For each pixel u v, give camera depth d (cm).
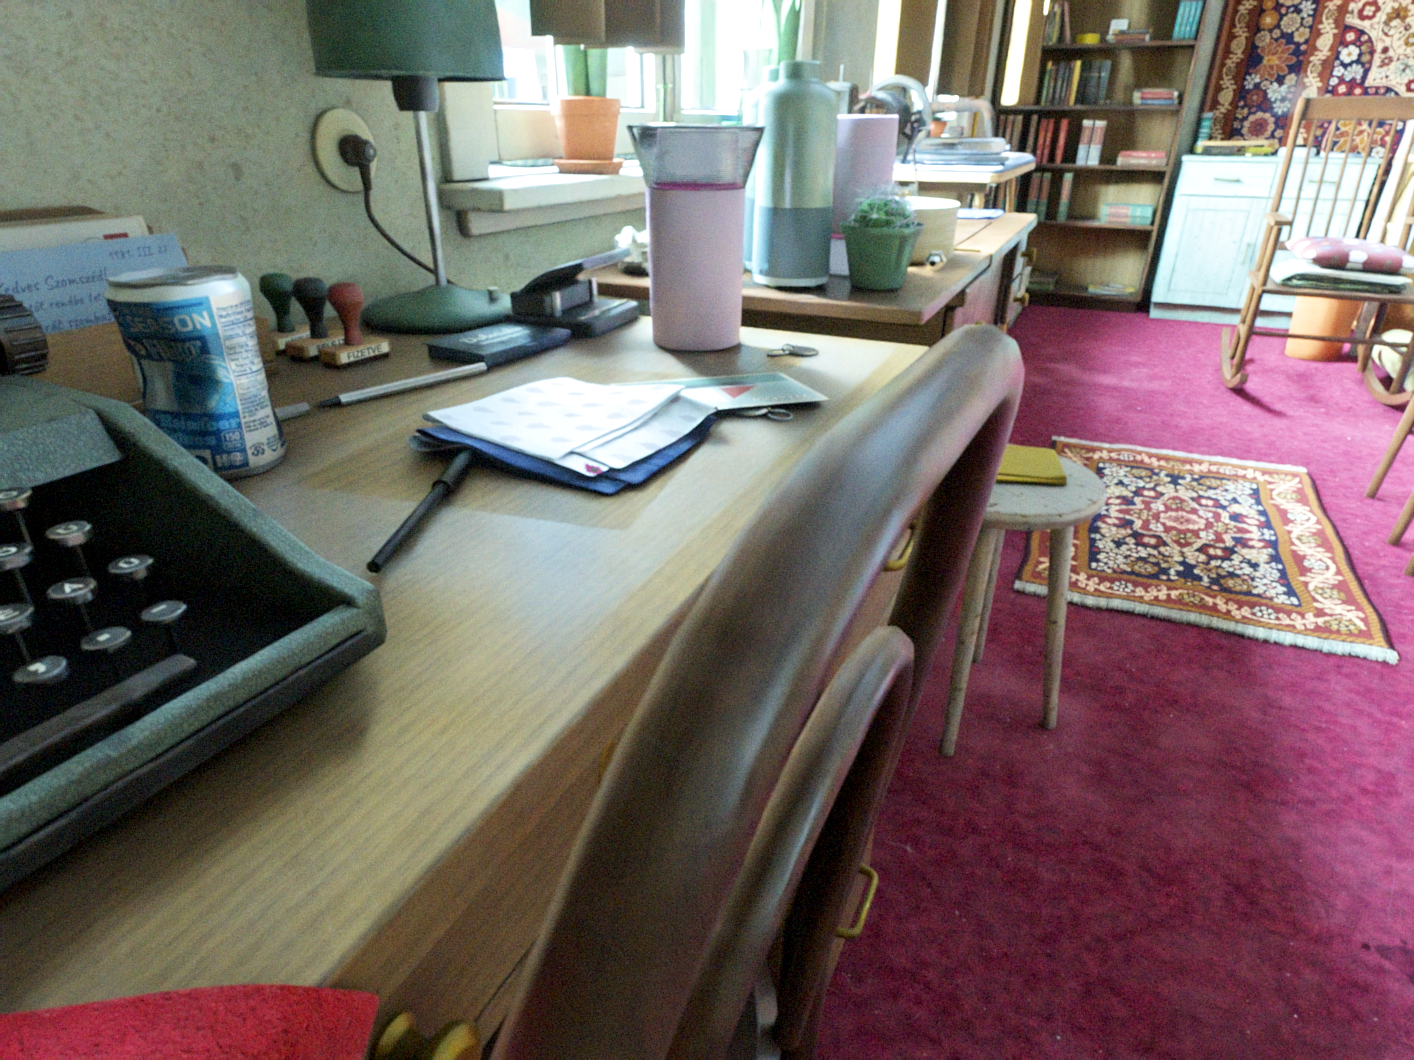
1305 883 118.9
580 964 14.3
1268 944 110.1
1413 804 133.0
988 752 142.7
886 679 28.2
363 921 22.7
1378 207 421.5
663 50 108.6
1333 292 305.7
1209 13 431.4
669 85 139.3
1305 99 332.8
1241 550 209.0
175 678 26.8
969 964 106.9
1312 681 161.9
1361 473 258.3
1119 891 117.3
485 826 26.4
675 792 14.2
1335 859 122.9
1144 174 467.4
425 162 84.2
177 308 45.1
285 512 46.1
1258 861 122.4
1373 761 141.8
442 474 48.2
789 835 24.5
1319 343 375.3
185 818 26.0
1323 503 237.8
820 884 46.6
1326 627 177.6
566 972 14.4
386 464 52.6
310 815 26.2
